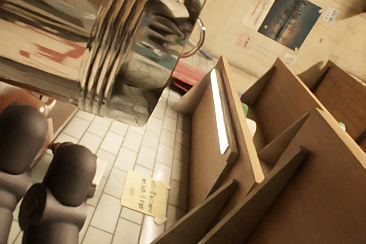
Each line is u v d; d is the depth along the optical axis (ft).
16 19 0.591
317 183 1.222
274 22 7.385
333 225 1.056
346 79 6.510
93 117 3.183
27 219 0.359
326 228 1.080
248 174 1.829
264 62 7.749
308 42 7.524
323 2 7.180
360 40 7.452
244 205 1.469
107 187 2.449
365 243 0.912
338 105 6.399
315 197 1.199
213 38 7.591
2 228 0.314
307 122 1.469
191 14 0.602
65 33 0.602
